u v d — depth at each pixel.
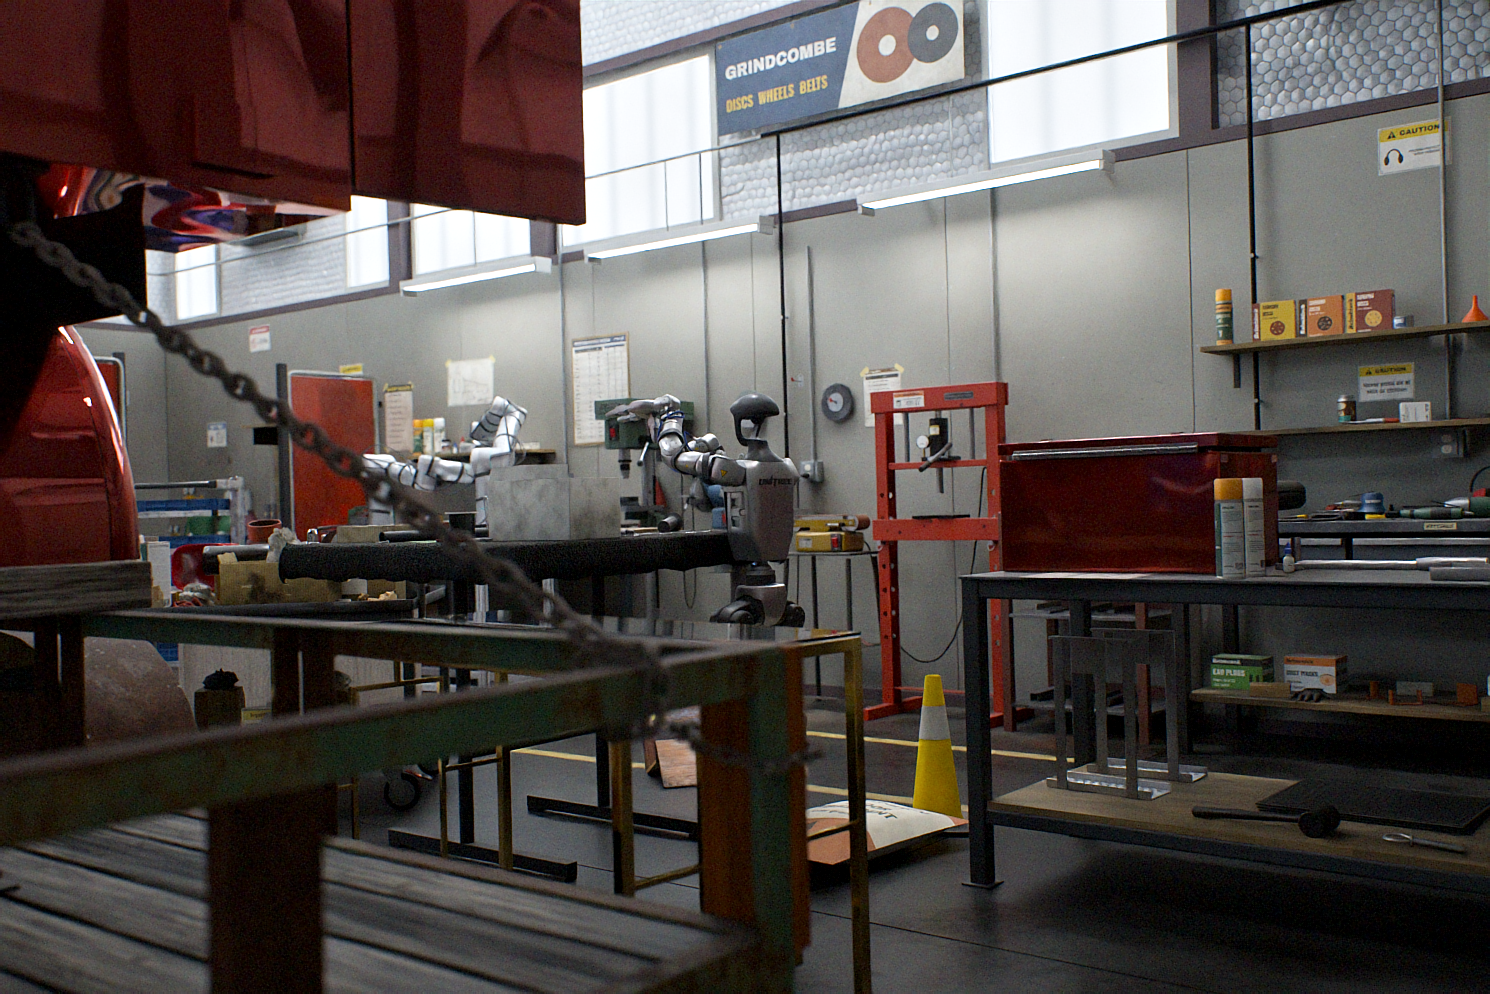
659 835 4.293
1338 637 5.612
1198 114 5.931
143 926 1.782
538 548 3.576
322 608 4.671
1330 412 5.618
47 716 2.743
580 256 8.226
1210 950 3.100
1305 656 5.416
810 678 7.234
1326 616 5.640
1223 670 5.531
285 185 2.226
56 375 2.753
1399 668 5.475
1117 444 3.588
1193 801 3.574
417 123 2.415
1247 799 3.583
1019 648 6.487
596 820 4.521
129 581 2.650
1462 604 2.933
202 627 2.453
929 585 6.782
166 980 1.574
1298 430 5.462
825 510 7.159
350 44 2.339
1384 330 5.283
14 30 1.911
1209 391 5.919
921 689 6.437
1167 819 3.387
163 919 1.810
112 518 2.721
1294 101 5.777
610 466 8.103
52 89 1.948
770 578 4.068
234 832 1.119
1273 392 5.755
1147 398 6.087
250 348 10.368
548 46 2.601
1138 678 5.618
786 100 7.268
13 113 1.907
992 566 6.188
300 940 1.149
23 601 2.501
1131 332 6.128
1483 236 5.273
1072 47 6.377
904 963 3.061
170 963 1.633
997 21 6.611
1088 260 6.248
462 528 3.977
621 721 1.445
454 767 3.332
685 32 7.816
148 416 10.985
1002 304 6.516
